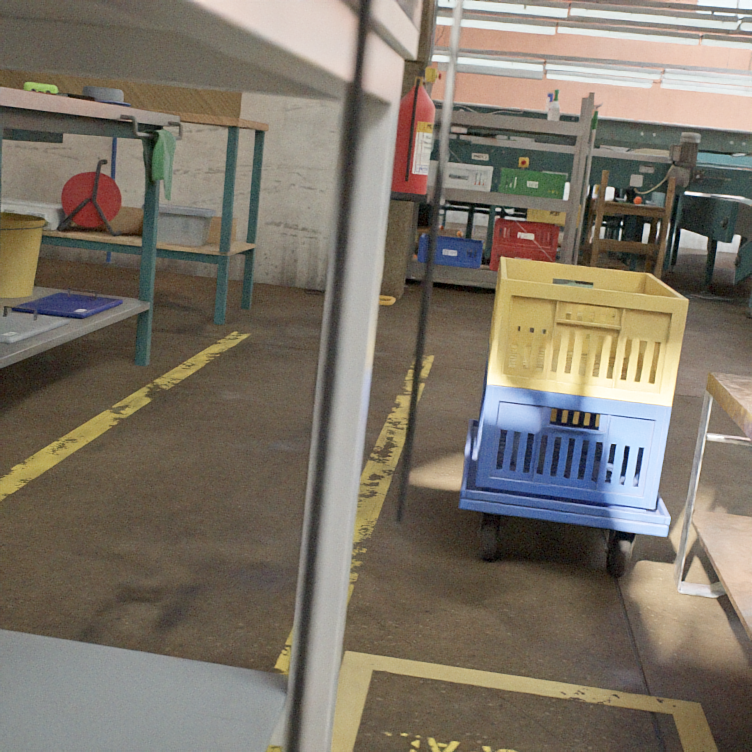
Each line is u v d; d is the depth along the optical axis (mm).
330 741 1129
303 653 359
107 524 2155
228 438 2867
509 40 14025
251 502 2376
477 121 6422
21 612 1732
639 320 2010
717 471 3047
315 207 5988
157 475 2496
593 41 13904
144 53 984
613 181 8376
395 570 2071
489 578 2079
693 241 14240
